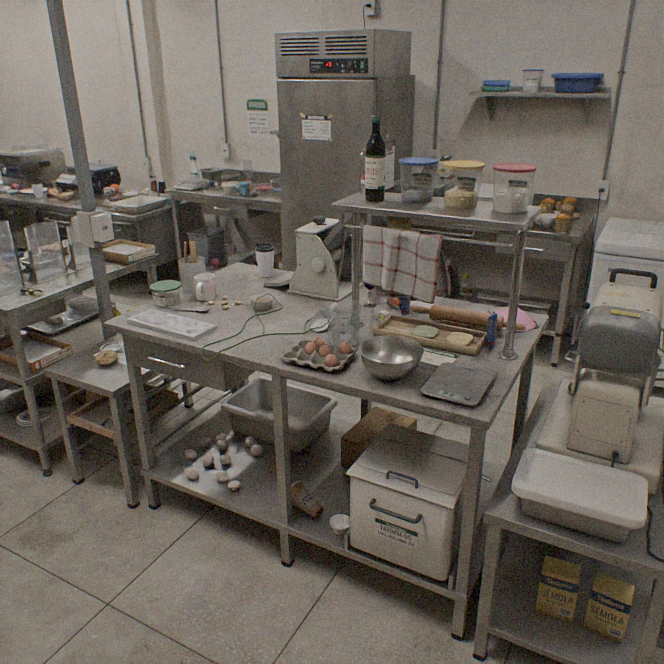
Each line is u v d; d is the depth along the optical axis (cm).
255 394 300.3
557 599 190.7
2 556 243.3
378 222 410.9
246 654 201.7
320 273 246.8
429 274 191.4
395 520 197.8
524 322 221.5
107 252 314.7
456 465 202.8
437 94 420.7
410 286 197.4
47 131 627.0
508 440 312.8
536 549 221.4
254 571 234.5
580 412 180.8
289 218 430.6
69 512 266.7
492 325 202.8
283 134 409.5
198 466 261.4
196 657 200.9
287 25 459.3
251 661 199.3
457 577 196.1
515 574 210.8
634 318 169.4
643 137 371.8
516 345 207.6
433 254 188.8
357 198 205.3
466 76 409.6
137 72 531.3
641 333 164.9
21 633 210.3
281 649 203.2
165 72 529.0
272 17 462.9
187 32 504.2
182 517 262.9
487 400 174.4
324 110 388.9
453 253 457.7
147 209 490.4
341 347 197.7
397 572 206.9
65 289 277.4
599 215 399.2
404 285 198.3
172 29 510.3
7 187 584.0
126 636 208.6
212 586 228.1
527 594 202.9
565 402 213.0
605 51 366.0
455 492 190.3
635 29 355.0
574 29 369.9
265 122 497.5
